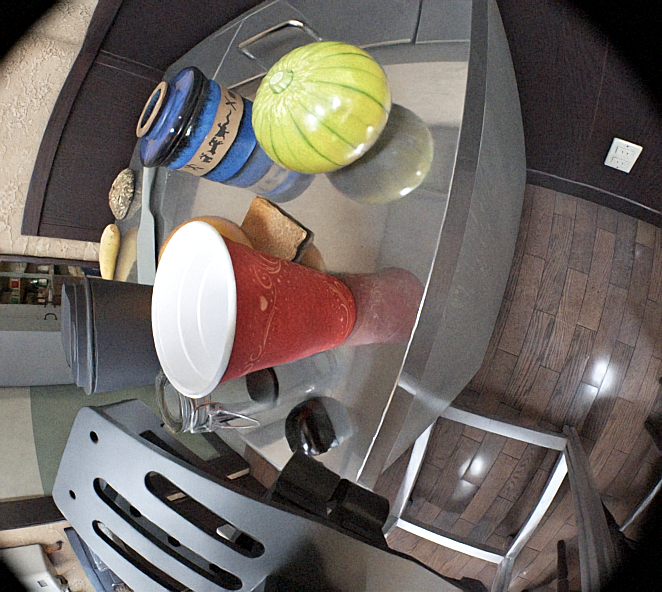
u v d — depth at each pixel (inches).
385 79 5.49
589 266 24.39
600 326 23.45
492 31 7.15
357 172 7.90
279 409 9.52
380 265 7.47
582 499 11.97
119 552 2.01
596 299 23.86
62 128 18.02
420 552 34.83
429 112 6.50
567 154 18.57
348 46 5.13
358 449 7.68
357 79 5.10
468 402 33.56
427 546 34.32
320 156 6.32
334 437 8.04
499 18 8.01
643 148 10.61
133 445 2.18
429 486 35.61
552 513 24.01
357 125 5.70
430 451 36.12
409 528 31.32
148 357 7.92
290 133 5.95
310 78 5.22
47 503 26.73
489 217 10.98
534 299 28.97
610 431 21.16
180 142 8.54
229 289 4.13
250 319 4.57
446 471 34.39
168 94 7.84
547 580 21.17
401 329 7.10
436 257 6.63
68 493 2.07
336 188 8.33
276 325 5.23
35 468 31.72
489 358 32.28
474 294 12.22
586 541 8.60
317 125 5.65
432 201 6.61
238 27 13.07
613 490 19.04
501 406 30.85
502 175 11.95
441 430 35.46
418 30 6.38
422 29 6.30
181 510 2.18
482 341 21.95
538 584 21.84
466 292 10.59
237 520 2.11
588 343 24.40
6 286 91.65
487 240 11.71
